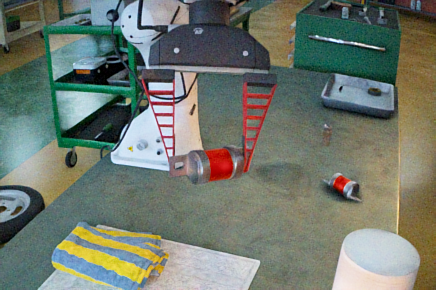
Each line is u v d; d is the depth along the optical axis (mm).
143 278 828
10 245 950
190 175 571
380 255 369
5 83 4481
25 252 930
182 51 540
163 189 1095
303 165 1178
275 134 1322
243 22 4151
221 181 1118
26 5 8887
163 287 836
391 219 993
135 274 826
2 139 3385
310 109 1479
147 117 1147
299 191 1080
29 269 890
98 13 2348
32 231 984
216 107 1485
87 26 2348
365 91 1642
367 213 1010
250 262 882
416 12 8252
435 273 2133
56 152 3162
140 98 976
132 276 826
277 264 883
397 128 1384
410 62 5145
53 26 2409
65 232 977
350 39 1922
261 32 5938
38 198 2523
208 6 526
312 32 1971
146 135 1153
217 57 542
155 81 565
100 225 983
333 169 1163
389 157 1223
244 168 578
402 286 358
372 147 1268
